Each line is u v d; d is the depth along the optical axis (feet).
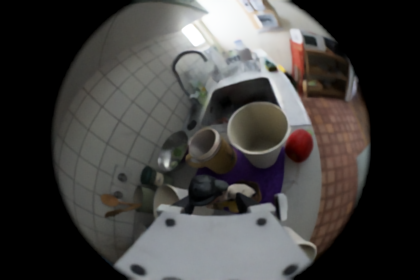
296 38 1.359
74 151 0.296
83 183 0.342
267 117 0.644
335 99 1.967
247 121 0.727
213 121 1.938
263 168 0.772
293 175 0.602
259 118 0.695
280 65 3.442
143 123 1.174
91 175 0.481
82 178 0.347
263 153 0.423
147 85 1.176
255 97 1.913
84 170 0.402
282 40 2.165
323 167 1.864
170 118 1.579
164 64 1.384
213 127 1.401
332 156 1.700
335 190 1.074
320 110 2.627
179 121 1.747
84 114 0.421
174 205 0.251
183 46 1.739
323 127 2.342
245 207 0.245
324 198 1.320
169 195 0.750
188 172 1.205
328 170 1.657
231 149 0.885
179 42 1.607
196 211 0.578
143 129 1.175
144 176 0.965
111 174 0.732
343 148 1.326
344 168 1.048
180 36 1.595
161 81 1.385
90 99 0.462
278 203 0.471
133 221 0.784
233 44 3.435
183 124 1.783
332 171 1.502
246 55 1.789
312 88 2.791
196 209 0.587
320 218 1.005
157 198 0.664
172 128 1.612
